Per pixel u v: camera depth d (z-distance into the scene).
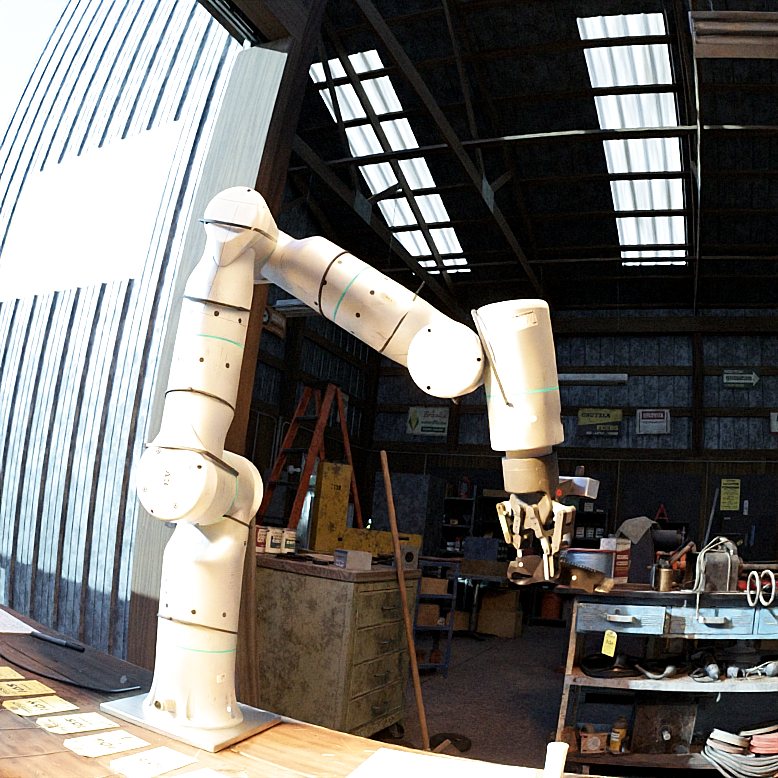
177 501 0.829
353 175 6.939
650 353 9.173
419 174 8.217
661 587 2.660
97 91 3.867
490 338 0.837
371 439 10.558
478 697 4.254
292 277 0.985
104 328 3.125
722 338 8.767
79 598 2.761
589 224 8.253
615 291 9.251
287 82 3.042
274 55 3.066
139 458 2.807
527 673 5.166
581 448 9.229
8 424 3.311
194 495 0.827
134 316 3.045
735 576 2.521
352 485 5.617
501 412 0.833
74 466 2.989
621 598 2.717
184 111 3.333
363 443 10.480
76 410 3.057
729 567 2.534
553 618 8.286
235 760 0.742
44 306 3.427
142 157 3.376
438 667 4.831
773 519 7.473
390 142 7.840
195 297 0.905
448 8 5.563
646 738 2.574
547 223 8.439
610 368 9.332
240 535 0.938
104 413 2.968
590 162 7.380
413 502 7.290
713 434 8.521
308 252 0.977
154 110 3.459
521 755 2.980
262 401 8.057
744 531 7.606
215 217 0.924
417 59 6.657
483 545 7.303
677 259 7.522
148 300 3.029
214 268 0.917
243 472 0.954
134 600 2.569
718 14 2.055
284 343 8.579
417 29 6.300
